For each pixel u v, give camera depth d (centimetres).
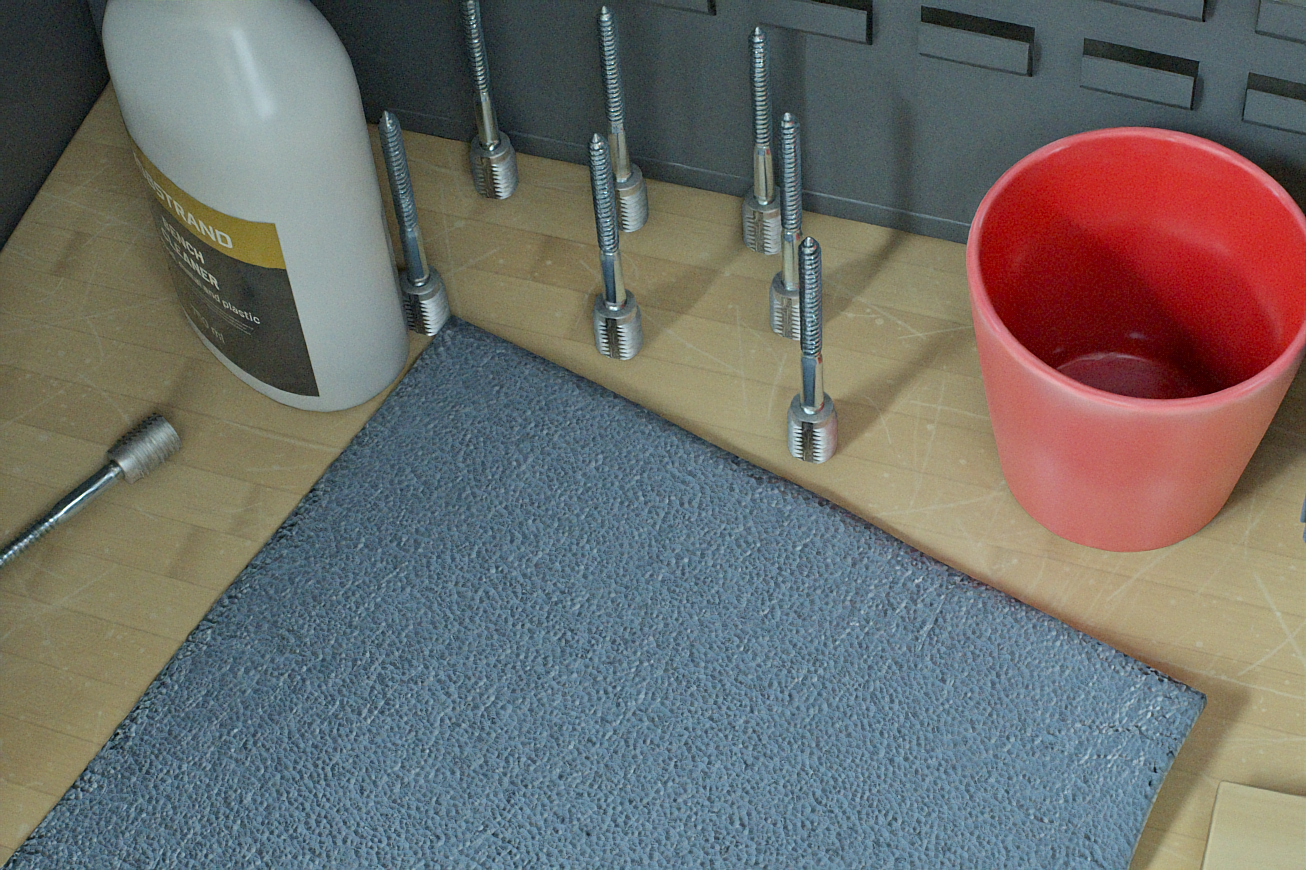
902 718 71.8
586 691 73.2
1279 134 74.3
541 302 83.1
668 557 75.9
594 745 72.0
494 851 70.1
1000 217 72.4
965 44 75.2
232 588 76.1
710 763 71.4
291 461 79.7
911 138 80.1
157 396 81.7
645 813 70.5
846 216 84.1
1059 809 69.3
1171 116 75.3
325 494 78.1
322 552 76.7
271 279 75.3
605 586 75.4
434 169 87.3
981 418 78.9
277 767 72.1
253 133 70.6
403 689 73.6
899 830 69.6
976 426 78.8
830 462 78.3
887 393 79.8
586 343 81.9
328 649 74.5
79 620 76.3
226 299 77.7
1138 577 74.8
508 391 80.2
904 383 80.0
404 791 71.5
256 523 78.2
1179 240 75.3
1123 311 78.0
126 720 73.4
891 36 76.8
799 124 74.4
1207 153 72.7
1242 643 73.0
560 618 74.8
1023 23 74.4
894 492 77.4
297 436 80.3
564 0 80.4
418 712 73.1
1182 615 73.8
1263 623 73.4
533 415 79.5
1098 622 73.9
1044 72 75.8
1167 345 78.2
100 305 84.4
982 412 79.1
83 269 85.5
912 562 75.1
